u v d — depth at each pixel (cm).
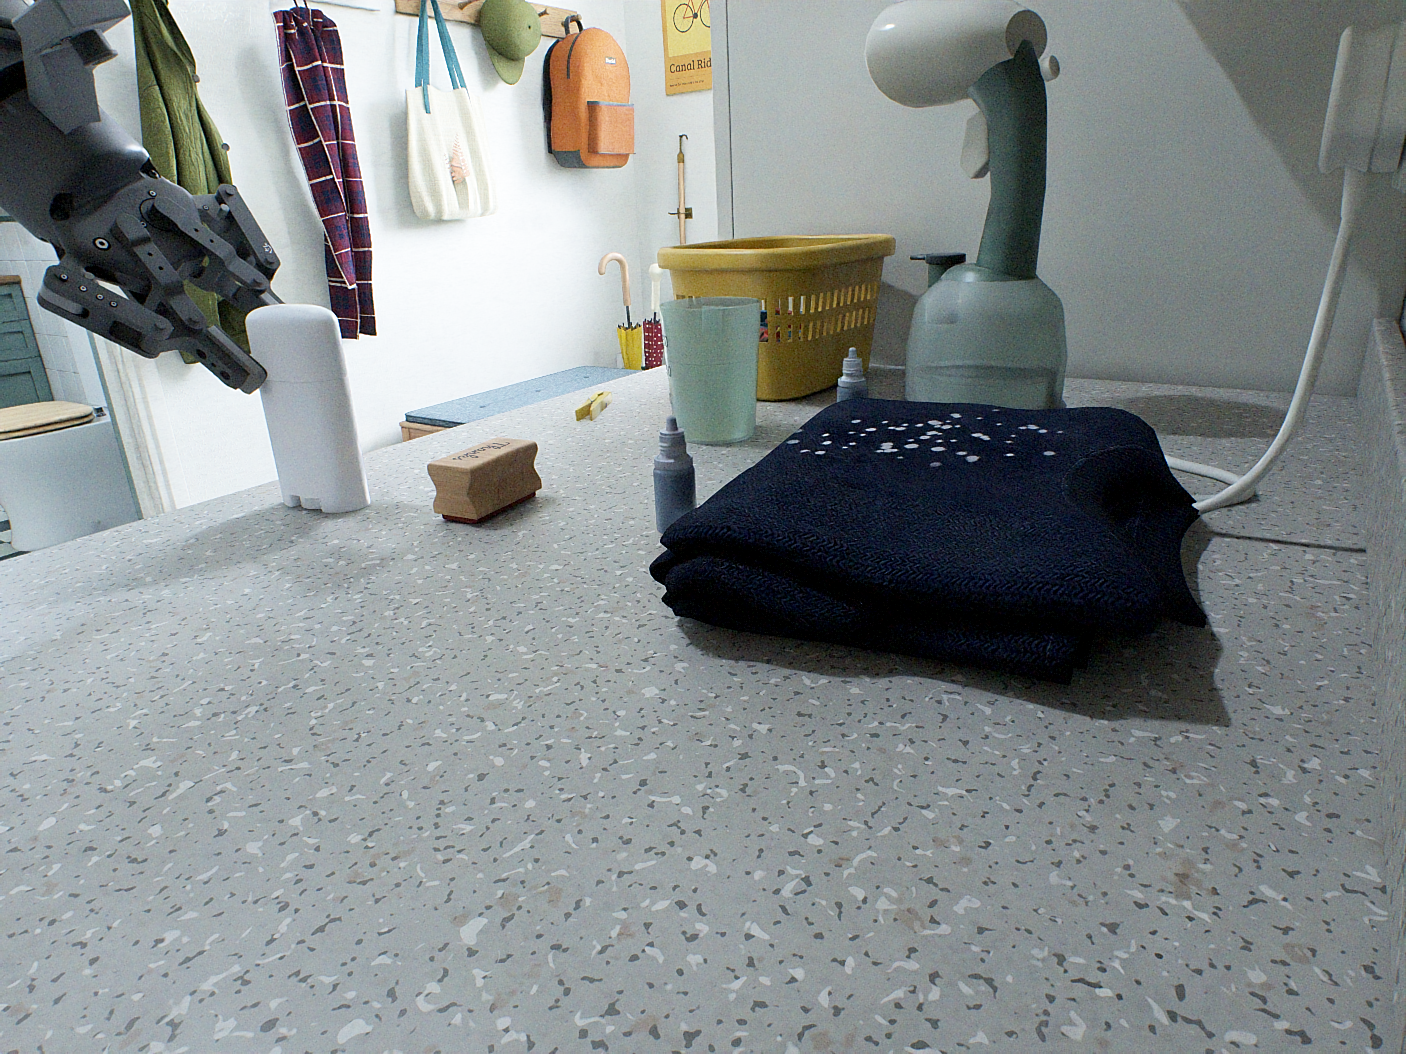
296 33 219.1
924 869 23.4
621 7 325.3
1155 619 29.0
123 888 24.1
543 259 312.6
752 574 33.7
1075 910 21.9
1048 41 73.4
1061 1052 18.4
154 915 23.1
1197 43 68.0
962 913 22.0
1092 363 79.1
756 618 35.4
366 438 264.2
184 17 206.0
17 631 39.5
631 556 44.7
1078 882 22.8
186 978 21.1
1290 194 67.7
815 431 46.2
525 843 25.1
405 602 40.6
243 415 232.2
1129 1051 18.3
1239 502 48.2
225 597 42.0
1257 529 44.5
